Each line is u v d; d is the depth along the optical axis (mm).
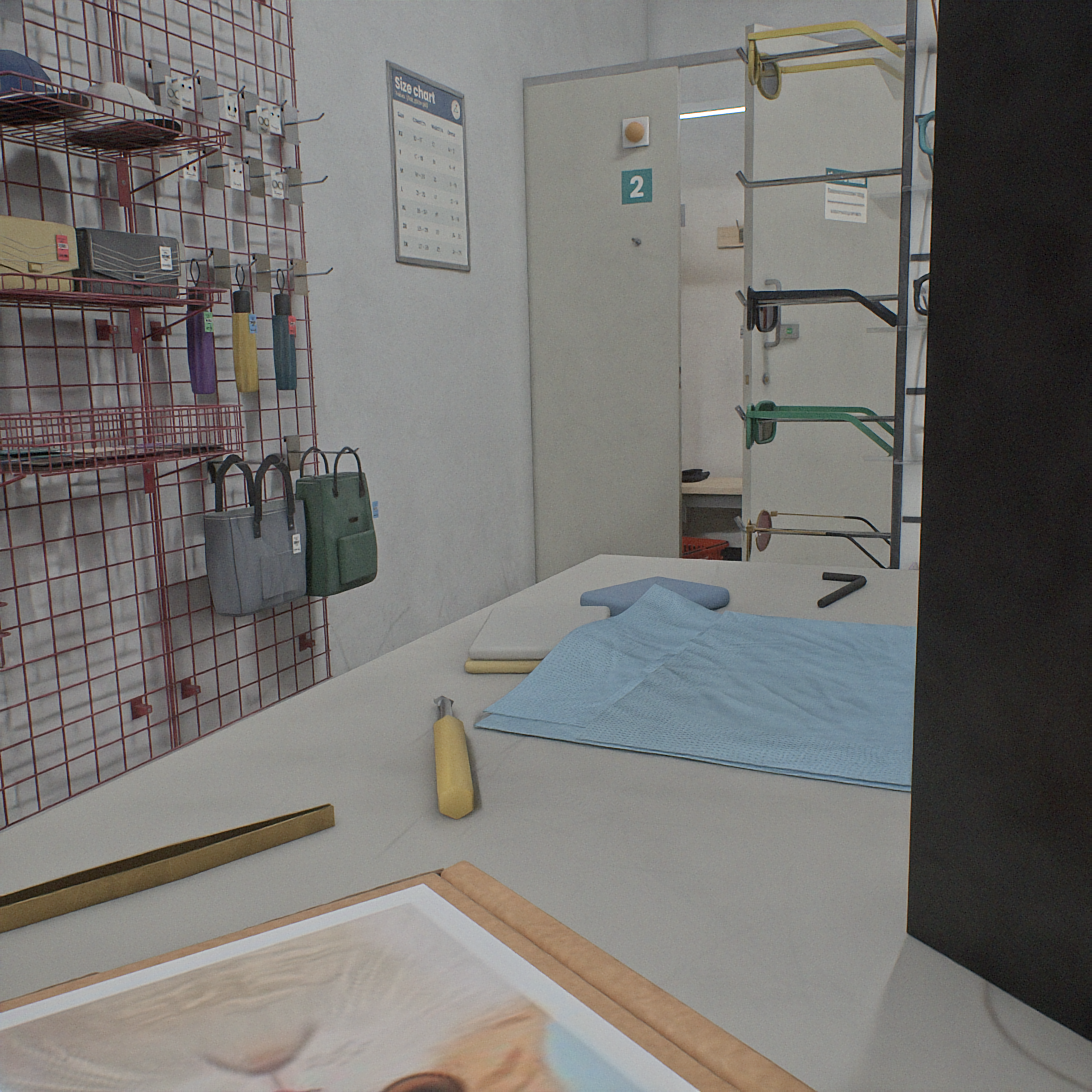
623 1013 183
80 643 2262
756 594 662
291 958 208
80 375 2230
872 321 3464
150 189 2383
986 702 238
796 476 3318
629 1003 187
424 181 3440
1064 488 215
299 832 330
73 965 262
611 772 378
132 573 2387
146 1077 172
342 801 358
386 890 237
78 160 2201
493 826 336
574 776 375
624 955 261
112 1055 179
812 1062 219
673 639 545
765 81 3030
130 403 2358
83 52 2200
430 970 201
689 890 292
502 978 196
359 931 218
